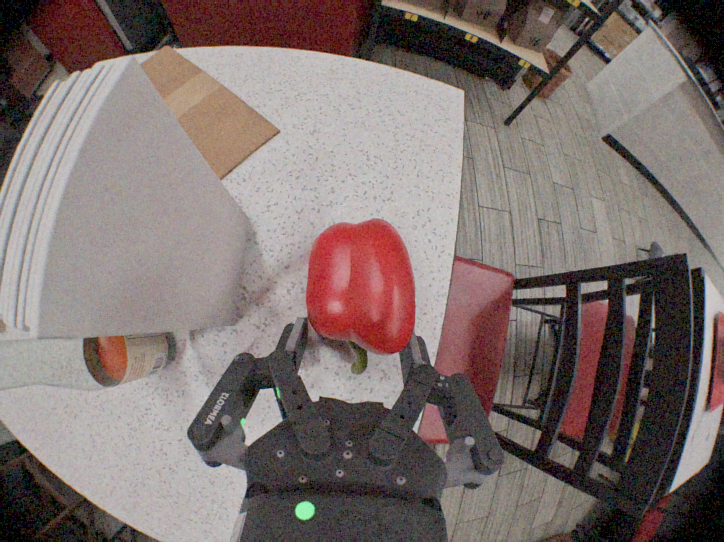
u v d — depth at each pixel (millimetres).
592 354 522
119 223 65
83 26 607
